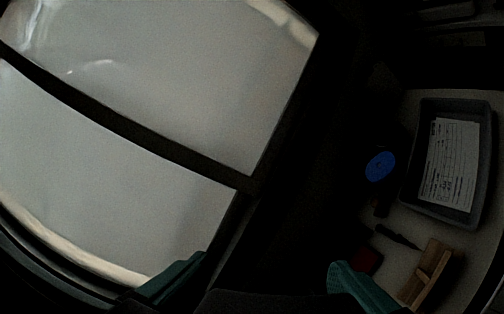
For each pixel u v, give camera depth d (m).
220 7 0.304
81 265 0.271
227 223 0.416
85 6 0.175
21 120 0.164
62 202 0.249
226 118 0.354
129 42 0.250
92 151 0.279
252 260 0.356
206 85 0.328
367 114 0.457
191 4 0.280
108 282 0.302
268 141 0.395
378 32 0.453
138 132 0.285
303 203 0.404
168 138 0.316
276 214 0.367
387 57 0.486
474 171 0.150
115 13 0.218
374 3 0.438
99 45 0.223
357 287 0.061
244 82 0.356
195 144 0.339
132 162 0.321
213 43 0.317
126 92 0.270
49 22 0.132
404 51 0.557
